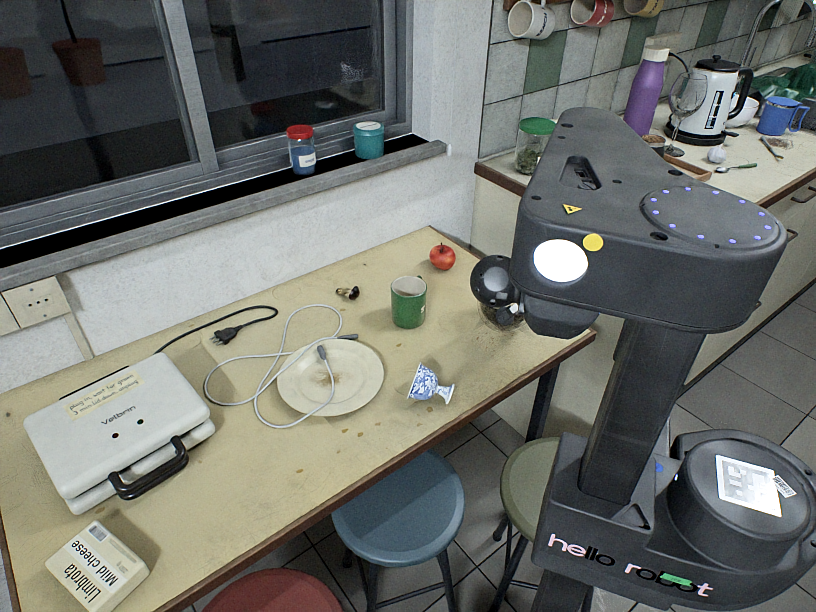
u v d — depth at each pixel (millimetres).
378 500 1190
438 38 1273
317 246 1357
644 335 313
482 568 1544
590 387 1545
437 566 1546
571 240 277
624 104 1880
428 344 1173
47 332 1047
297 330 1203
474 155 1549
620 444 370
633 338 320
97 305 1082
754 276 263
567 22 1501
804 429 1951
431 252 1374
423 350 1158
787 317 2450
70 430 864
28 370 1061
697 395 2072
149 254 1097
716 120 1641
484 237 1668
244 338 1180
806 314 2469
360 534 1128
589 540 417
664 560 399
